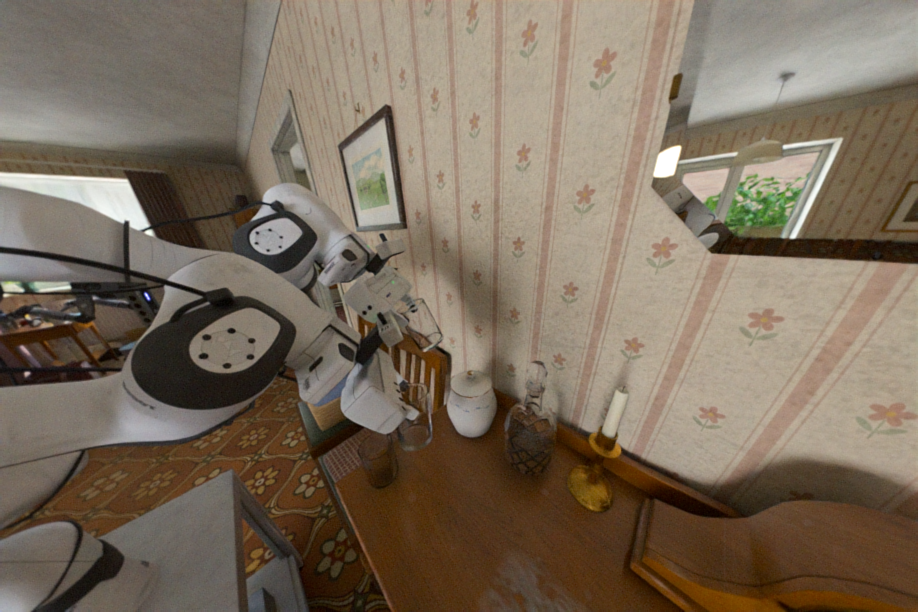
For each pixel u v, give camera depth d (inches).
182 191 114.88
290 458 54.58
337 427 41.83
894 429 9.16
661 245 12.98
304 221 14.35
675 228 12.33
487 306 24.59
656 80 11.02
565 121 14.30
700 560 11.30
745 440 12.96
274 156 67.99
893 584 6.53
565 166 15.14
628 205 13.46
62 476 13.71
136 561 17.24
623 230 14.04
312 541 39.30
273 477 50.18
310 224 14.59
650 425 16.55
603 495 16.22
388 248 15.14
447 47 18.21
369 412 10.62
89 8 36.05
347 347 11.01
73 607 13.50
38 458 6.28
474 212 21.77
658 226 12.81
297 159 120.57
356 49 26.16
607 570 12.91
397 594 12.26
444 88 19.67
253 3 37.84
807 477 11.54
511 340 23.70
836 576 7.37
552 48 13.51
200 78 55.76
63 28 38.97
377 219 34.73
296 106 44.20
